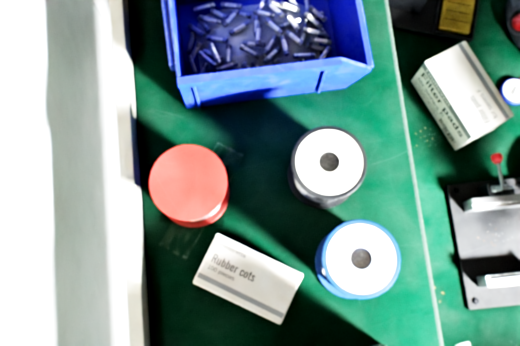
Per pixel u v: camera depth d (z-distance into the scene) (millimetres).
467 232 1015
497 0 1112
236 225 555
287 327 538
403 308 544
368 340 537
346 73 545
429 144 1053
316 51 588
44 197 539
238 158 568
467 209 1006
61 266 569
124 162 534
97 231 718
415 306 545
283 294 519
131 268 516
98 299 693
